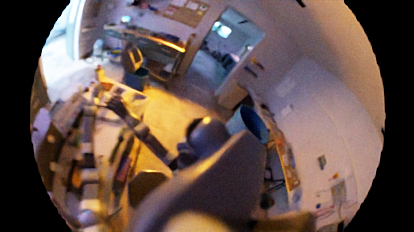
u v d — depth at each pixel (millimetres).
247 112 1549
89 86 407
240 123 1146
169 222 64
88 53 999
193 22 1463
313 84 1318
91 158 200
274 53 1782
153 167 1003
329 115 888
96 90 336
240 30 4711
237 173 155
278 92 2227
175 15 1320
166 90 1900
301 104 1544
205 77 3204
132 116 393
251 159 195
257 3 1018
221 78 3956
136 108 591
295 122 1581
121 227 317
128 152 865
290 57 1746
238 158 178
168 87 1983
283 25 1213
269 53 1809
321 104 1079
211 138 216
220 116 2316
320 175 728
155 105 1553
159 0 999
